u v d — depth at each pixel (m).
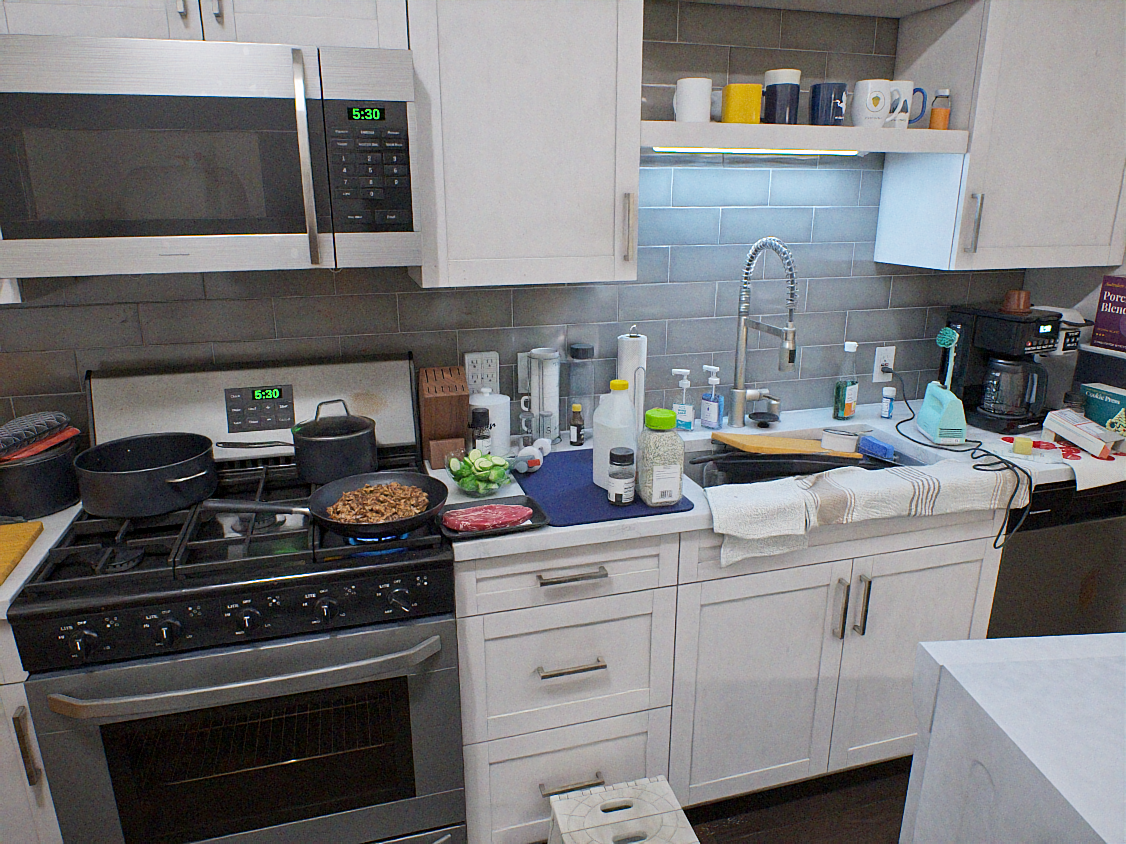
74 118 1.323
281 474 1.794
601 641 1.695
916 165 2.136
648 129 1.713
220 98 1.377
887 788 2.098
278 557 1.418
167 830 1.556
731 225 2.178
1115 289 2.114
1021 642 1.239
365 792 1.659
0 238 1.340
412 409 1.950
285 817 1.523
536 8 1.574
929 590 1.936
